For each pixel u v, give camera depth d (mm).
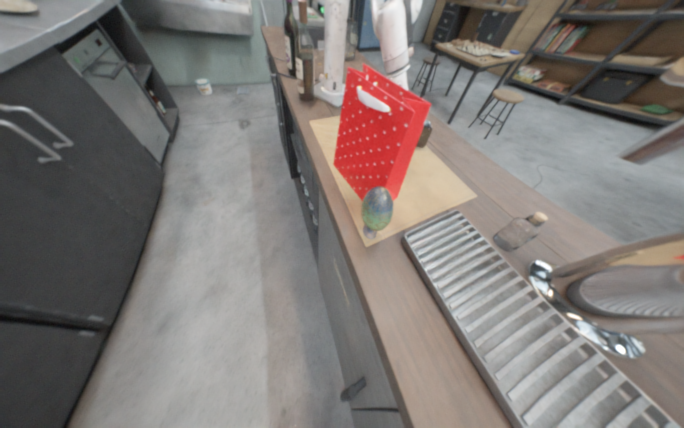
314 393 1015
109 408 992
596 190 2230
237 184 1809
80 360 956
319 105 827
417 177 594
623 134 2979
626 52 3259
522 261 453
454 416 292
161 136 1823
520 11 3999
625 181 2353
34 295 857
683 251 304
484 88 3942
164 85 2120
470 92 3778
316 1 1366
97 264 1046
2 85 933
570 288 383
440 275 405
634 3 3226
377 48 5019
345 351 797
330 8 689
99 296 1034
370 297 367
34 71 1037
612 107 3206
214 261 1363
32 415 841
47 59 1100
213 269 1331
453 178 607
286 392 1010
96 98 1259
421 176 599
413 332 341
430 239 456
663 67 2947
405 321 350
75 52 1288
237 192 1750
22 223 865
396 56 535
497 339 351
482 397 308
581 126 3096
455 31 4933
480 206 544
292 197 1773
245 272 1332
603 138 2900
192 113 2449
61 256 936
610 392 322
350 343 684
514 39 4156
